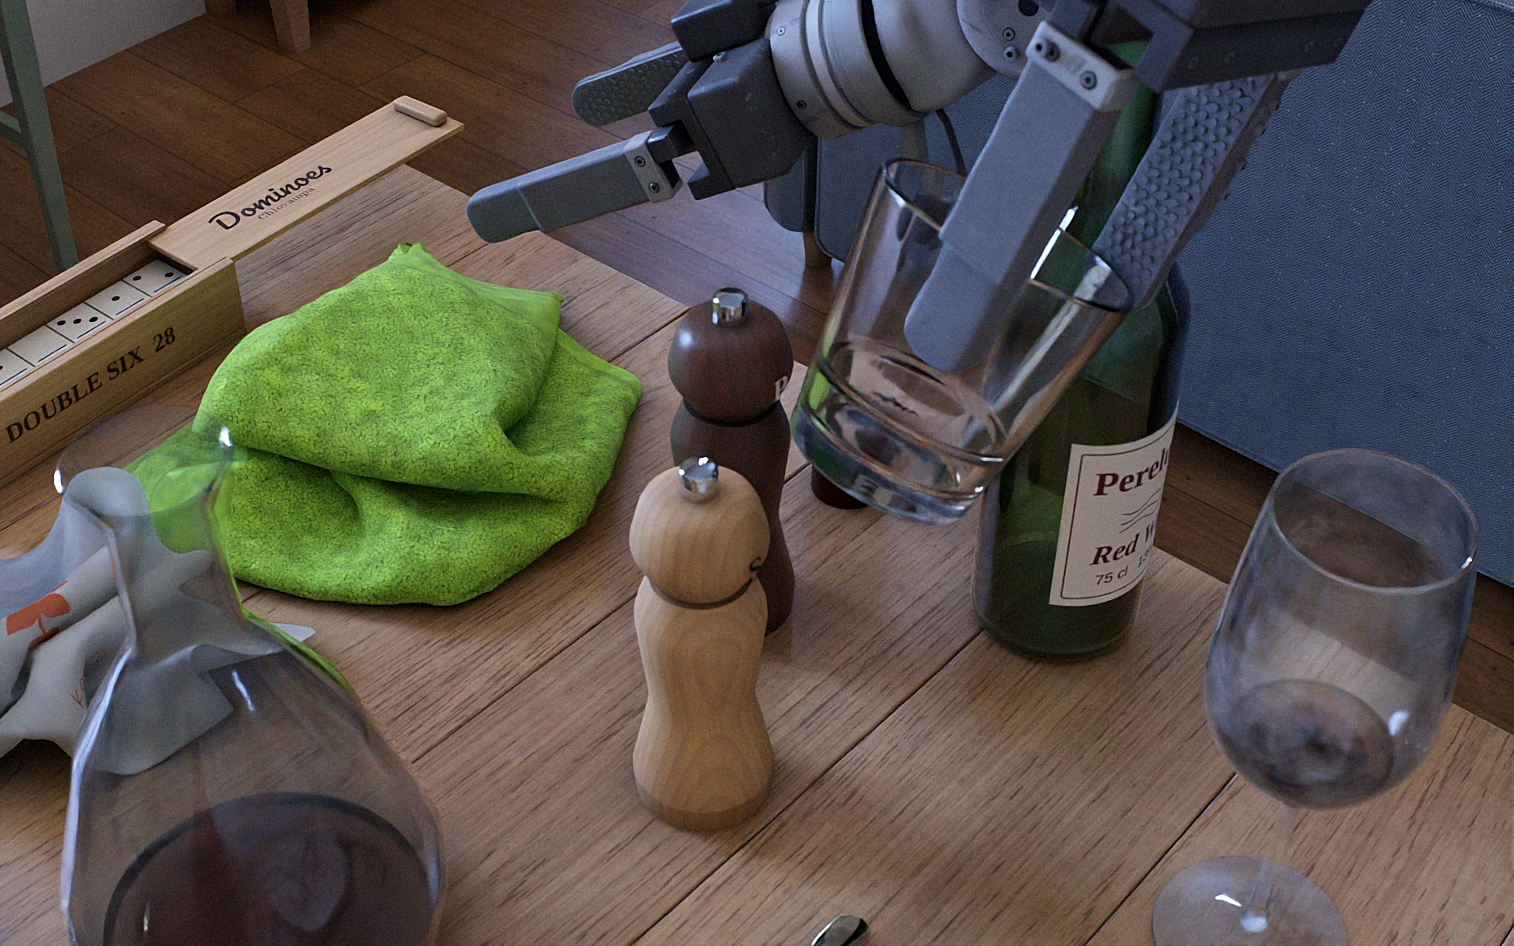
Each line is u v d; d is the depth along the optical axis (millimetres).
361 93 2769
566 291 1033
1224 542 2010
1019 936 708
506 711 798
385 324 903
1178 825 748
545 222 840
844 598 850
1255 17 488
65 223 2381
